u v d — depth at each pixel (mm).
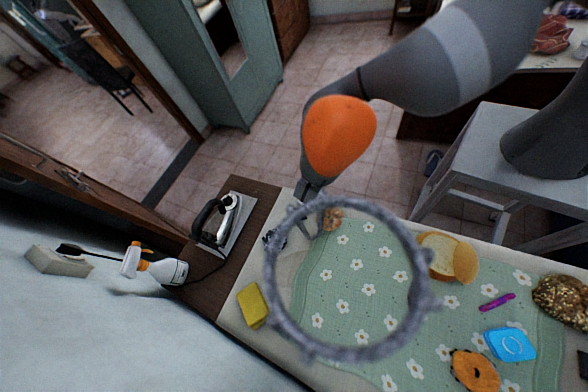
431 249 221
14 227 650
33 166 685
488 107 804
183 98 1956
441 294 514
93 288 498
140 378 297
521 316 462
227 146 2175
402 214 1411
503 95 1172
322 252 633
